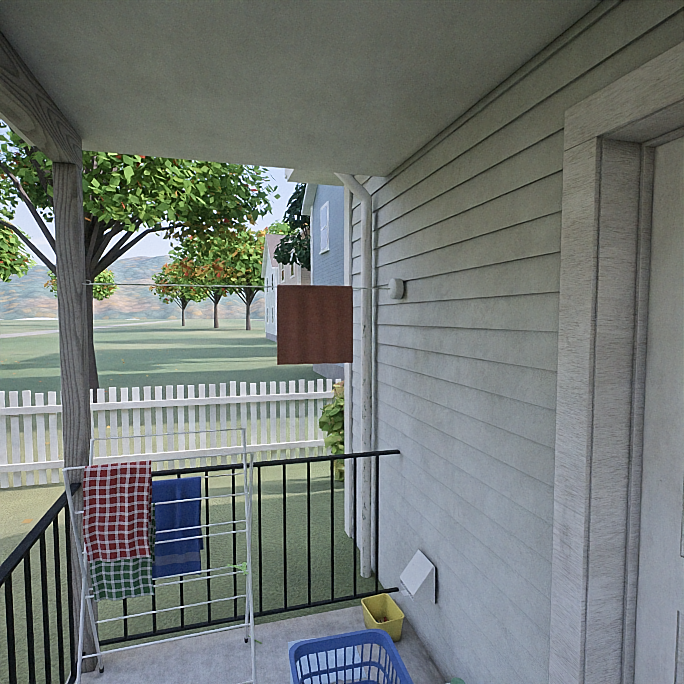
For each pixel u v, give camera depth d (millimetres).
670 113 977
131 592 1692
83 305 1940
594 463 1165
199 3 1115
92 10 1140
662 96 949
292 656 1764
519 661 1472
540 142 1344
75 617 1971
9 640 1302
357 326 3088
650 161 1145
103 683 1940
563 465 1240
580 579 1189
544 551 1346
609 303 1149
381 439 2682
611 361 1161
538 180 1352
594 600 1192
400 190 2325
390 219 2461
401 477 2398
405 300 2288
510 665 1527
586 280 1152
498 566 1577
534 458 1386
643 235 1152
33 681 1447
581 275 1167
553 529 1281
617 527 1199
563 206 1222
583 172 1154
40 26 1202
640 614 1212
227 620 2191
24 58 1350
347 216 3171
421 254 2124
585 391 1161
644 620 1201
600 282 1137
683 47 905
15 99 1318
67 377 1908
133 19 1174
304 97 1594
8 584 1293
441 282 1936
